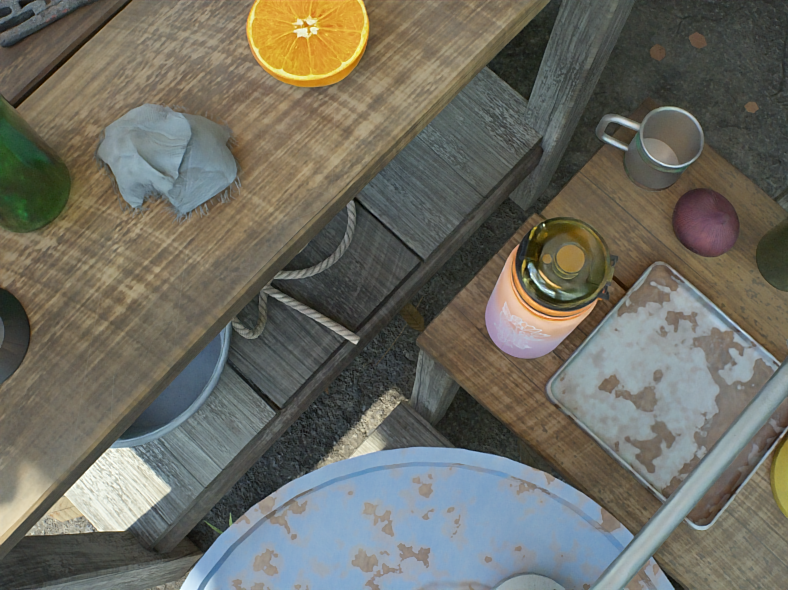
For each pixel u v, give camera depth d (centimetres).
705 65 144.9
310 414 131.6
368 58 54.7
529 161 115.6
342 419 131.5
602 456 71.1
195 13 55.4
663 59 145.0
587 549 55.1
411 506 55.7
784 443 70.4
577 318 59.9
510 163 112.9
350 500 55.8
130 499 103.3
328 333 107.9
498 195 114.6
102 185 52.8
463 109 114.6
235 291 51.4
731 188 76.3
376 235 110.7
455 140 113.6
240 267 51.7
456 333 73.3
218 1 55.6
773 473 70.0
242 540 54.9
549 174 129.5
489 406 72.3
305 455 130.2
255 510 54.4
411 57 54.8
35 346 50.6
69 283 51.4
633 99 143.3
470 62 54.8
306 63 51.3
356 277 109.5
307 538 55.2
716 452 45.3
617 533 54.2
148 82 54.3
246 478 129.4
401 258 110.1
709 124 142.4
